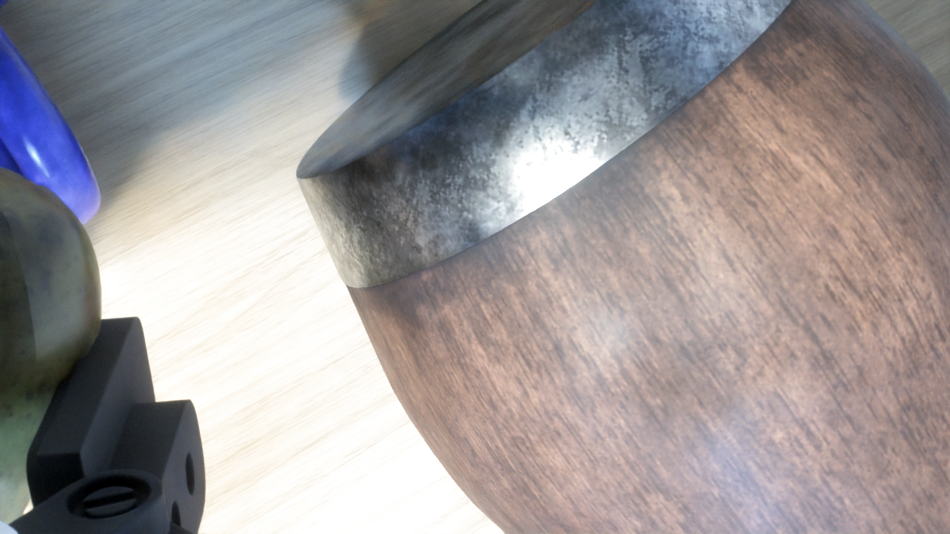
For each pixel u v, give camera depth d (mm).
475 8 412
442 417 350
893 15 472
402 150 326
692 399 320
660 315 317
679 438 323
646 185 316
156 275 413
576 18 315
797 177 318
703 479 326
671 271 316
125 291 411
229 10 417
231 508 420
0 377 214
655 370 320
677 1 319
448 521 437
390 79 399
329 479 427
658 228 316
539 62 315
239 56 418
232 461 420
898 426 328
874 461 328
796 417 322
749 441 323
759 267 316
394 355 356
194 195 416
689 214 316
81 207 322
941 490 335
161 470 212
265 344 422
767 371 319
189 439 229
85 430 206
